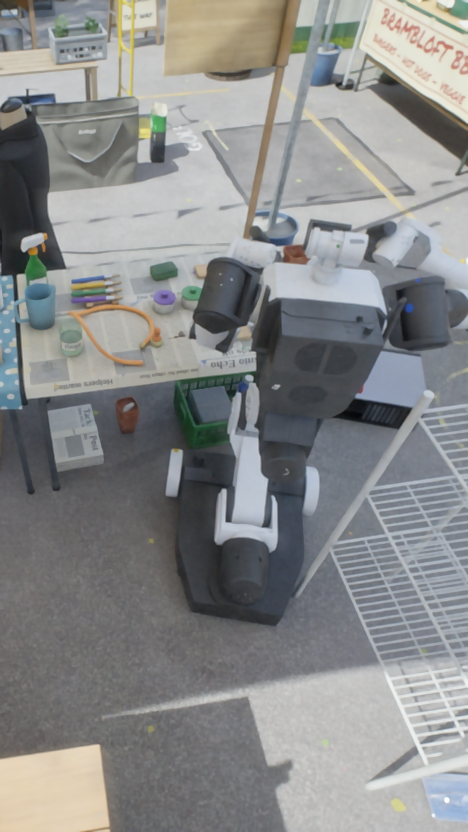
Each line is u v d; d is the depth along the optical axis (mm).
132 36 3932
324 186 3888
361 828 1540
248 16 2026
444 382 2623
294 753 1664
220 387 2502
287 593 1820
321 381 1158
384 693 1761
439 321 1132
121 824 1568
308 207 3712
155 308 1952
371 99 4862
